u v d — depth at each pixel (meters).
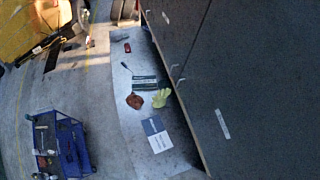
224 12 0.253
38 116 0.824
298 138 0.115
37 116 0.819
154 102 1.055
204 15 0.336
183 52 0.556
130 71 1.245
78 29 1.872
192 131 0.671
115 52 1.342
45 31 1.159
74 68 2.113
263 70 0.200
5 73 1.506
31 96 1.593
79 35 2.594
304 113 0.108
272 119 0.190
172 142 0.973
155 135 0.902
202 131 0.552
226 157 0.381
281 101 0.164
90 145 1.525
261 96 0.218
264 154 0.206
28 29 0.767
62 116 1.626
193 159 0.916
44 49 1.571
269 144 0.194
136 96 1.101
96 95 1.933
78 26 1.830
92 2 3.625
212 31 0.327
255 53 0.210
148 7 0.927
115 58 1.301
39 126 0.749
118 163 1.481
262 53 0.192
